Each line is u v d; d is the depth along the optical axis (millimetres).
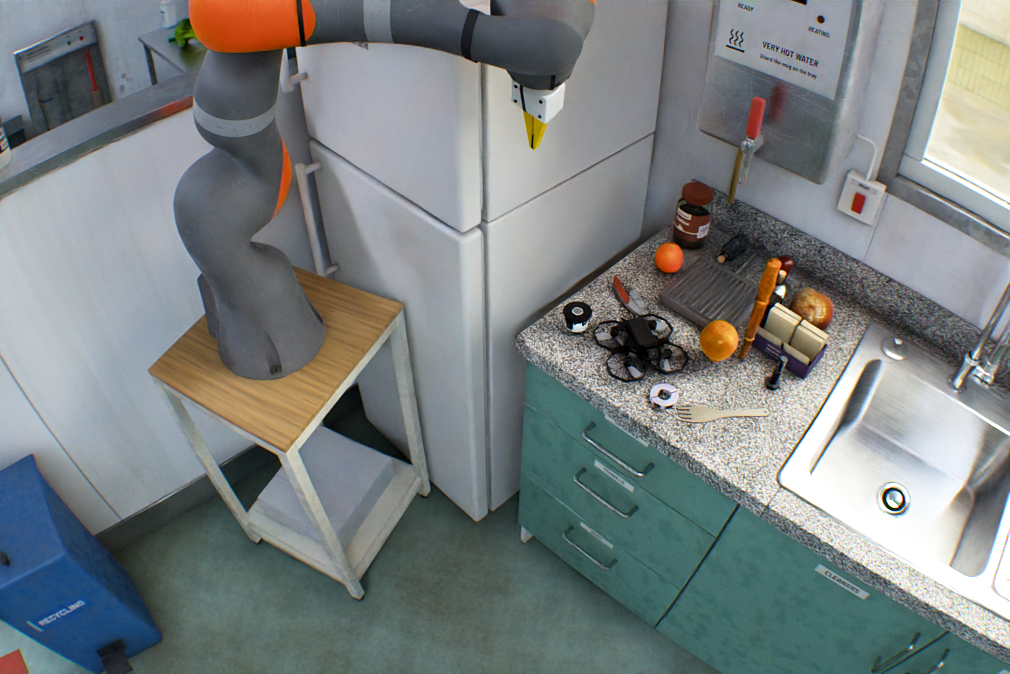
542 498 1420
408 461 1938
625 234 1543
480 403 1398
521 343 1154
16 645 1128
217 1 672
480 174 1084
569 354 1119
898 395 1044
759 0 931
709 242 1385
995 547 656
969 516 870
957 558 787
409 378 1494
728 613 1049
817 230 1236
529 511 1510
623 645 1391
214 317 1233
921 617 655
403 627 1454
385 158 1188
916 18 876
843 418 1134
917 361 1036
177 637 1332
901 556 701
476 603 1524
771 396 1011
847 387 1006
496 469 1621
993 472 866
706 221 1318
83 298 1230
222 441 1723
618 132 1320
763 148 1052
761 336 1089
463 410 1408
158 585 1468
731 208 1376
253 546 1637
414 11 716
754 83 1011
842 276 1208
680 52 1324
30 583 908
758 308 1009
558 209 1279
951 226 974
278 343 1165
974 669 567
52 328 1187
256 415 1104
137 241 1291
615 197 1428
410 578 1588
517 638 1429
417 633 1440
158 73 3751
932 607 614
